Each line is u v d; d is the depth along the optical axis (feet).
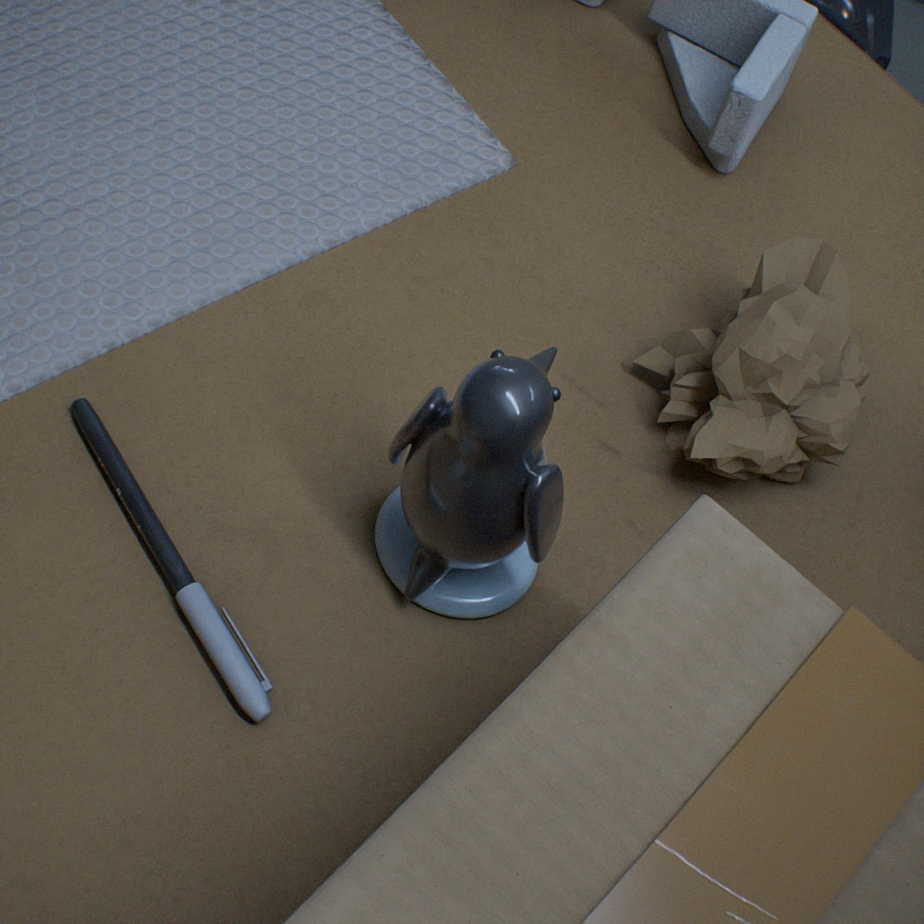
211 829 1.592
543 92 2.201
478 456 1.515
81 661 1.667
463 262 2.020
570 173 2.127
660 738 1.301
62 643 1.674
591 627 1.346
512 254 2.039
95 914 1.528
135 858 1.564
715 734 1.310
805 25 2.084
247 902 1.558
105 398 1.840
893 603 1.848
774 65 2.024
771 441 1.797
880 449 1.963
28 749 1.607
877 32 4.500
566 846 1.241
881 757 1.314
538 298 2.007
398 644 1.732
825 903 1.239
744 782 1.286
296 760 1.645
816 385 1.817
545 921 1.206
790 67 2.144
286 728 1.662
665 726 1.307
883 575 1.867
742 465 1.814
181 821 1.592
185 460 1.813
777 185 2.174
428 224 2.045
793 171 2.193
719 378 1.805
